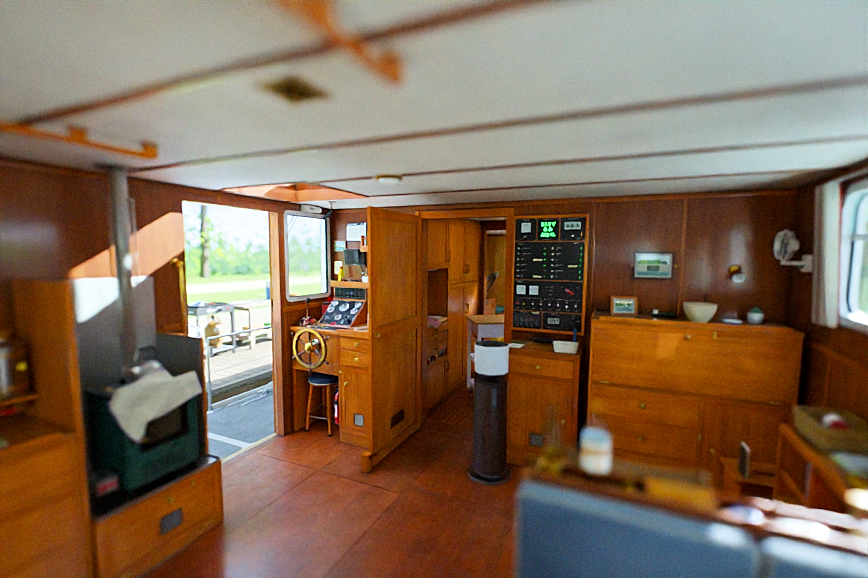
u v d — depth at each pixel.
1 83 1.057
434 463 3.113
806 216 2.413
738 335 2.378
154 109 1.241
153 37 0.824
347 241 3.947
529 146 1.630
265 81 1.031
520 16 0.742
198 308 5.926
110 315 2.292
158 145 1.660
